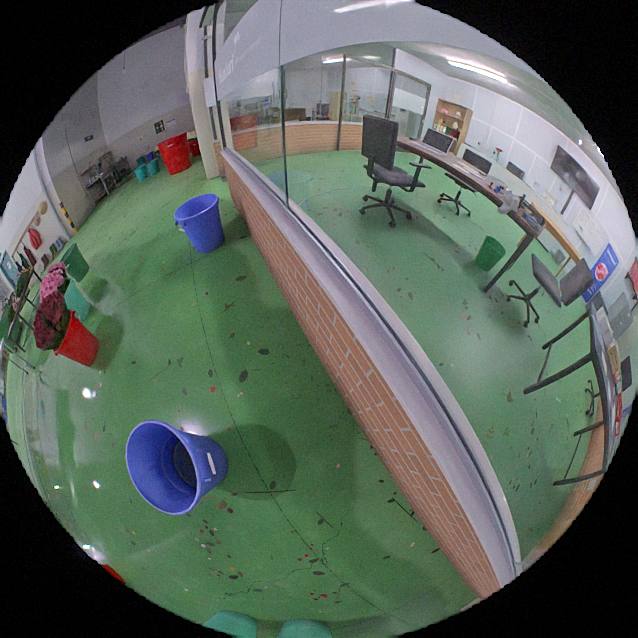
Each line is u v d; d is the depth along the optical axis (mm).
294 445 860
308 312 883
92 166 2285
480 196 2742
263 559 486
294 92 4818
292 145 2740
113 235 1856
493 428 836
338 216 1779
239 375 1029
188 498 498
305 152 2958
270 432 887
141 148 4348
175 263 1459
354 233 1648
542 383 749
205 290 1311
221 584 292
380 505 686
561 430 650
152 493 404
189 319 1191
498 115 1472
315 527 628
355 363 615
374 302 494
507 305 1333
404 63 1437
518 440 749
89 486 398
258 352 1100
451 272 1476
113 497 459
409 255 1541
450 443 343
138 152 4397
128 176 4181
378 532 595
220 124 1196
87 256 1682
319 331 847
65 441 500
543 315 1303
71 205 1900
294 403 968
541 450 637
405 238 1659
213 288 1320
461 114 2280
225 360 1067
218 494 686
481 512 221
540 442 679
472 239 1794
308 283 713
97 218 2441
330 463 816
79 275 1358
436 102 2407
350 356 631
